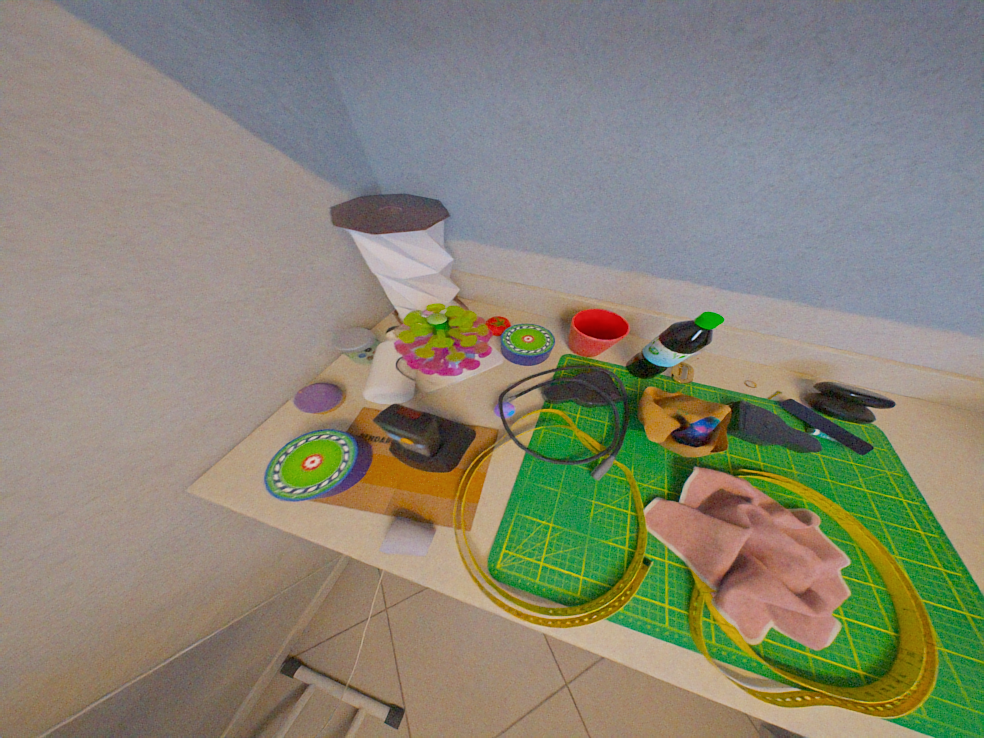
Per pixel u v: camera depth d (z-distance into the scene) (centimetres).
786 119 23.9
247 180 27.3
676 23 21.0
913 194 25.9
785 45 20.5
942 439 43.9
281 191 30.5
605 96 25.8
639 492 35.7
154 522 32.0
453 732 69.5
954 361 41.5
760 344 48.1
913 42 18.9
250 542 47.6
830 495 36.7
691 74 23.1
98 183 19.6
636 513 34.0
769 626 27.2
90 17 17.0
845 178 26.2
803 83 21.8
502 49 25.0
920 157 23.6
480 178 36.7
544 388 46.4
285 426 39.3
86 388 23.0
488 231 44.5
